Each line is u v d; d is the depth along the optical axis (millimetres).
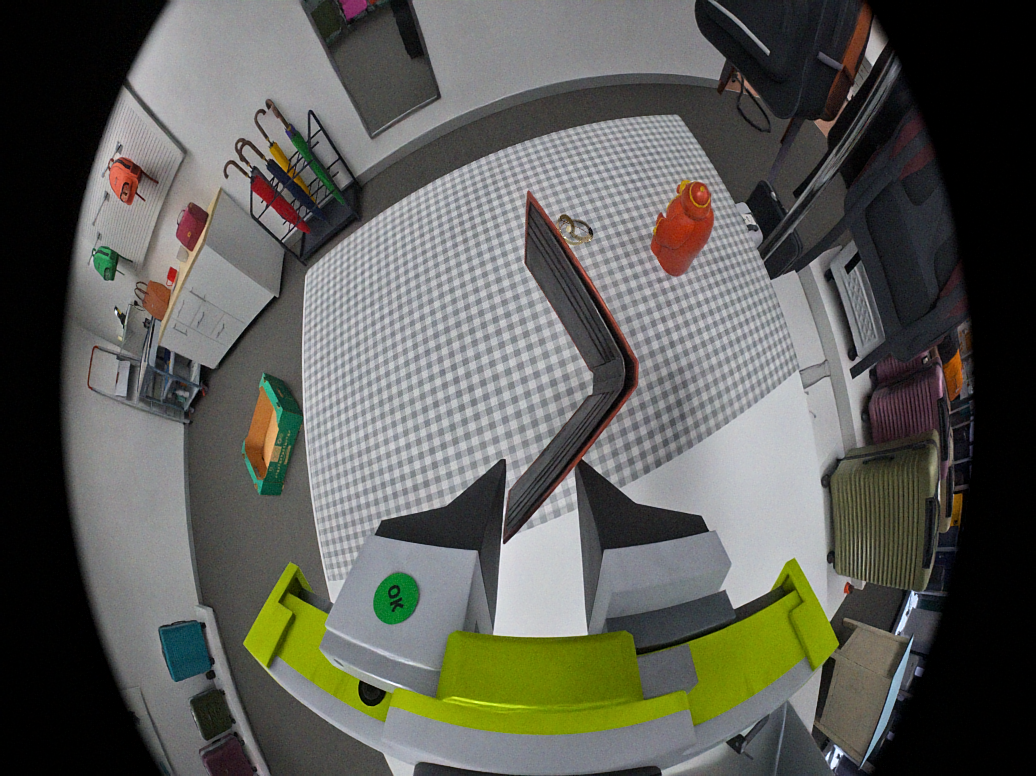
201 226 772
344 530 290
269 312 1569
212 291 1045
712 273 289
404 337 322
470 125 1574
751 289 278
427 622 51
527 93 1502
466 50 1142
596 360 152
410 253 343
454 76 1263
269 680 1068
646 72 1437
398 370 315
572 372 290
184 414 1601
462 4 890
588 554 86
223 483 1398
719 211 302
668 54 1277
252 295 1339
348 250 364
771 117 1380
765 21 114
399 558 65
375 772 914
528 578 261
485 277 321
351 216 1477
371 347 326
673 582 53
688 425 264
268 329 1539
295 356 1439
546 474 127
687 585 54
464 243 334
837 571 571
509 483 279
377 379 317
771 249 440
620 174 328
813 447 229
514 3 952
